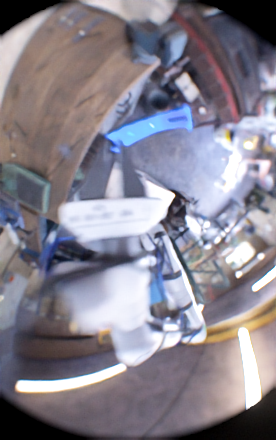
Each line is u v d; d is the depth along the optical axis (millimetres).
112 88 169
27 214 434
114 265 67
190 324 150
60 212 499
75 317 1114
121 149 121
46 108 146
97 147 814
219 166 1277
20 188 290
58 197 436
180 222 1372
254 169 1111
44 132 212
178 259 1825
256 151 916
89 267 58
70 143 288
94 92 168
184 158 1169
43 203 397
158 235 313
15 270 579
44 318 705
